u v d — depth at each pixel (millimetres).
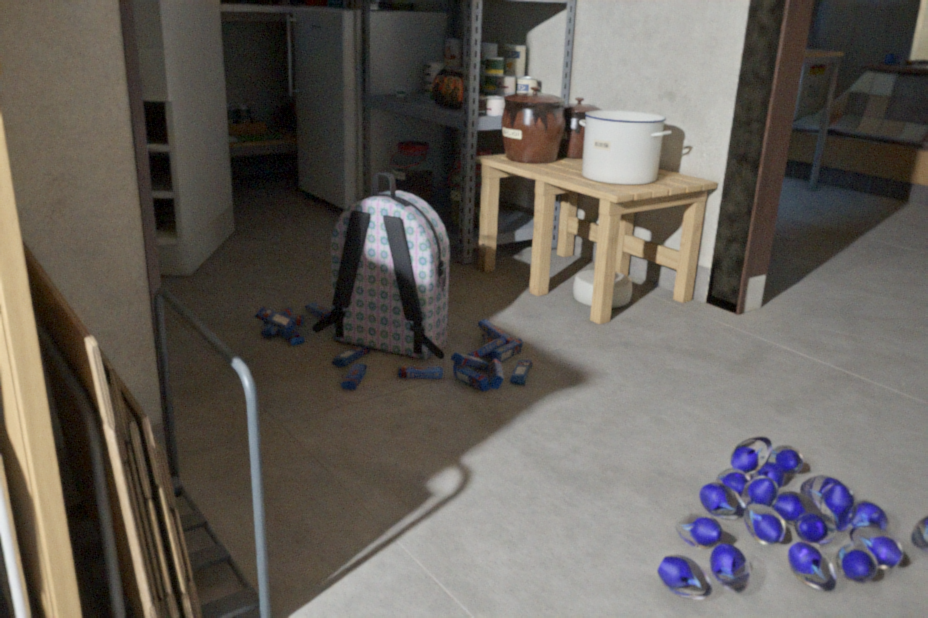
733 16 2432
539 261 2671
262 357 2179
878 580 1409
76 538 1438
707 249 2660
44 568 1037
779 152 2473
